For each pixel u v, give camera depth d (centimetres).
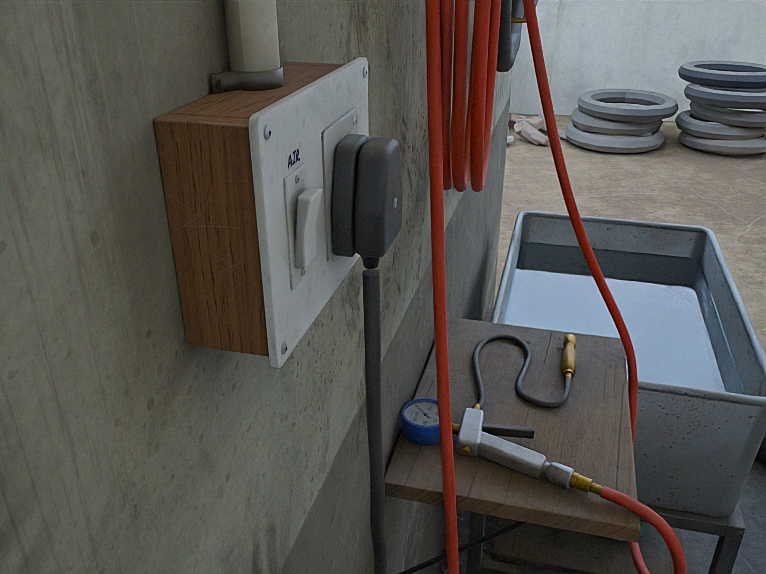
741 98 436.3
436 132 69.2
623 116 456.7
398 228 40.5
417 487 82.3
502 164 207.2
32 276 23.4
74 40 24.1
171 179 30.2
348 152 36.5
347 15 52.3
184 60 31.1
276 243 30.9
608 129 466.1
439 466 85.5
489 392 99.3
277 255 31.1
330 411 60.0
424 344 104.8
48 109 23.3
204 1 32.2
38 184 23.2
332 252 38.6
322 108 34.7
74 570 27.5
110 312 27.9
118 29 26.4
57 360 25.1
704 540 170.0
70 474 26.6
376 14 59.8
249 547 45.3
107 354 28.0
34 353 24.0
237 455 41.8
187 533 36.6
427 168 90.9
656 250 187.7
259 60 33.7
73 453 26.6
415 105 79.3
